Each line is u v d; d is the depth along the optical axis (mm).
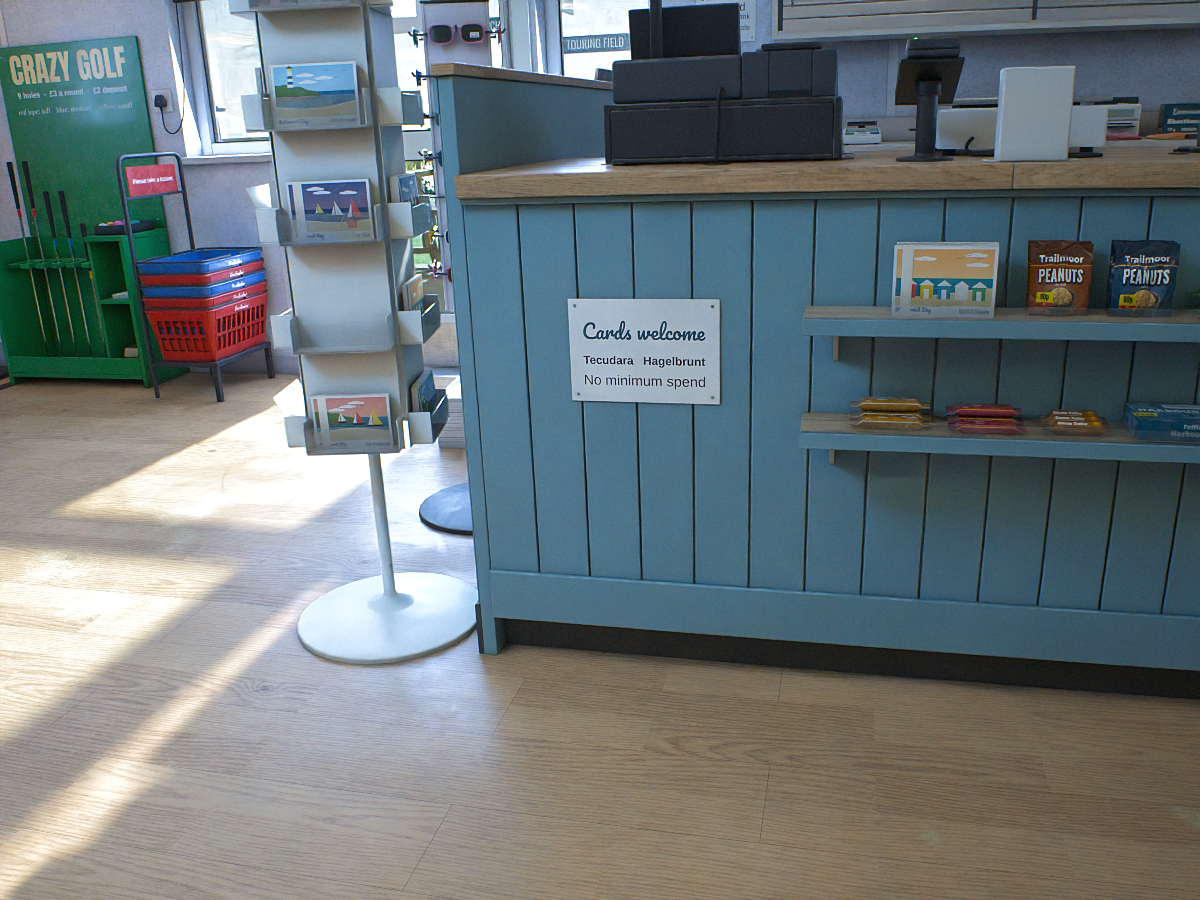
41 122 4240
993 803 1494
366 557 2453
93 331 4512
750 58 1699
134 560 2482
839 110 1665
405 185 1834
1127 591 1646
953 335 1461
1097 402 1563
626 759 1637
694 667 1906
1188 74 3233
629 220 1642
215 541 2582
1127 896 1301
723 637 1904
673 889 1353
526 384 1777
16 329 4357
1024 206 1498
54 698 1871
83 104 4168
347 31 1686
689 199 1596
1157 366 1525
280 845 1463
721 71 1716
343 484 2967
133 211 4273
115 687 1904
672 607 1839
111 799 1576
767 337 1651
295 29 1687
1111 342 1530
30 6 4097
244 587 2312
